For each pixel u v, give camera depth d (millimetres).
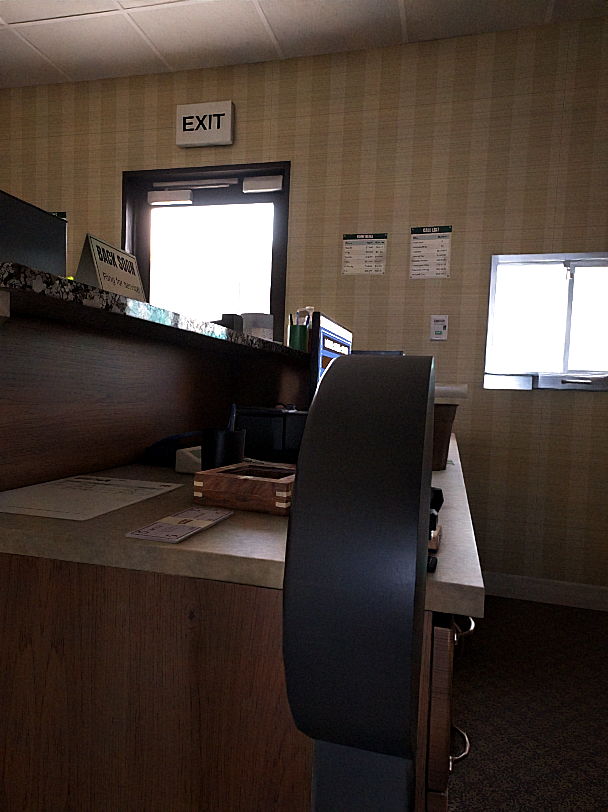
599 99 2438
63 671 635
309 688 215
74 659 631
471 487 2622
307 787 564
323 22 2513
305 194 2785
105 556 617
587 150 2455
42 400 924
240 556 576
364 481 209
